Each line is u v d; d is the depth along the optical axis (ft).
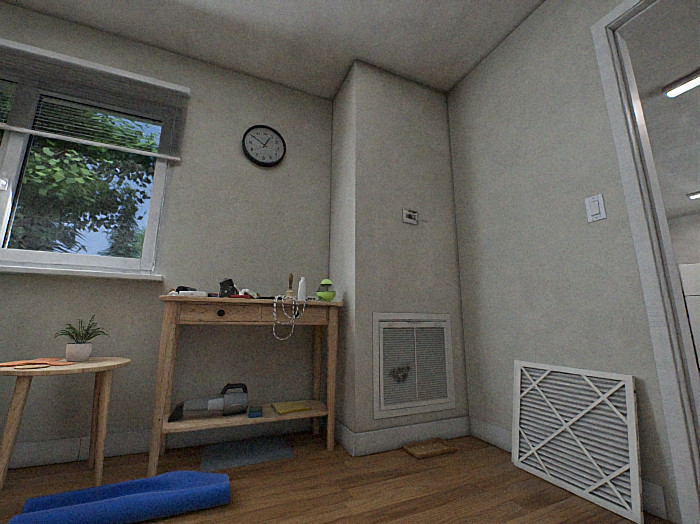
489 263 6.078
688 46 6.234
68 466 4.565
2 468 3.337
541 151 5.262
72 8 5.600
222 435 5.606
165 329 4.611
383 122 6.705
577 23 4.858
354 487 4.134
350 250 6.038
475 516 3.515
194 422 4.743
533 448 4.577
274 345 6.321
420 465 4.784
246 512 3.558
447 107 7.655
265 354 6.217
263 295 6.417
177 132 6.390
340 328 6.153
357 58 6.708
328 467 4.699
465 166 6.927
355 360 5.422
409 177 6.715
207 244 6.153
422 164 6.945
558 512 3.581
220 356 5.877
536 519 3.455
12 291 4.822
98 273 5.067
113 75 5.884
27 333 4.805
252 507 3.658
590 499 3.786
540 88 5.374
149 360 5.403
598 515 3.514
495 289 5.892
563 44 5.048
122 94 6.036
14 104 5.335
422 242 6.527
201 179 6.337
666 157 10.510
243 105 7.015
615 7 4.367
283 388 6.237
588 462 3.953
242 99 7.032
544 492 4.012
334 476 4.425
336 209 6.988
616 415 3.805
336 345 5.667
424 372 5.942
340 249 6.537
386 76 6.999
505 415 5.445
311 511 3.596
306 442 5.664
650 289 3.726
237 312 5.113
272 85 7.416
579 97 4.745
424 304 6.252
